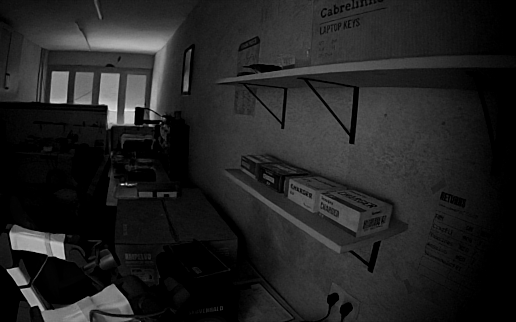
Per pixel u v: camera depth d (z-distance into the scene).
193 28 2.960
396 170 0.697
